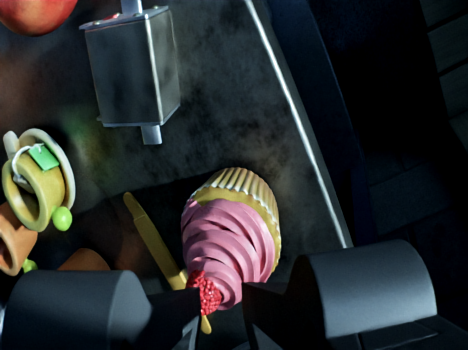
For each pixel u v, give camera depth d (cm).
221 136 21.3
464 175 70.7
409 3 87.3
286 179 21.3
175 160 23.0
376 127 105.0
